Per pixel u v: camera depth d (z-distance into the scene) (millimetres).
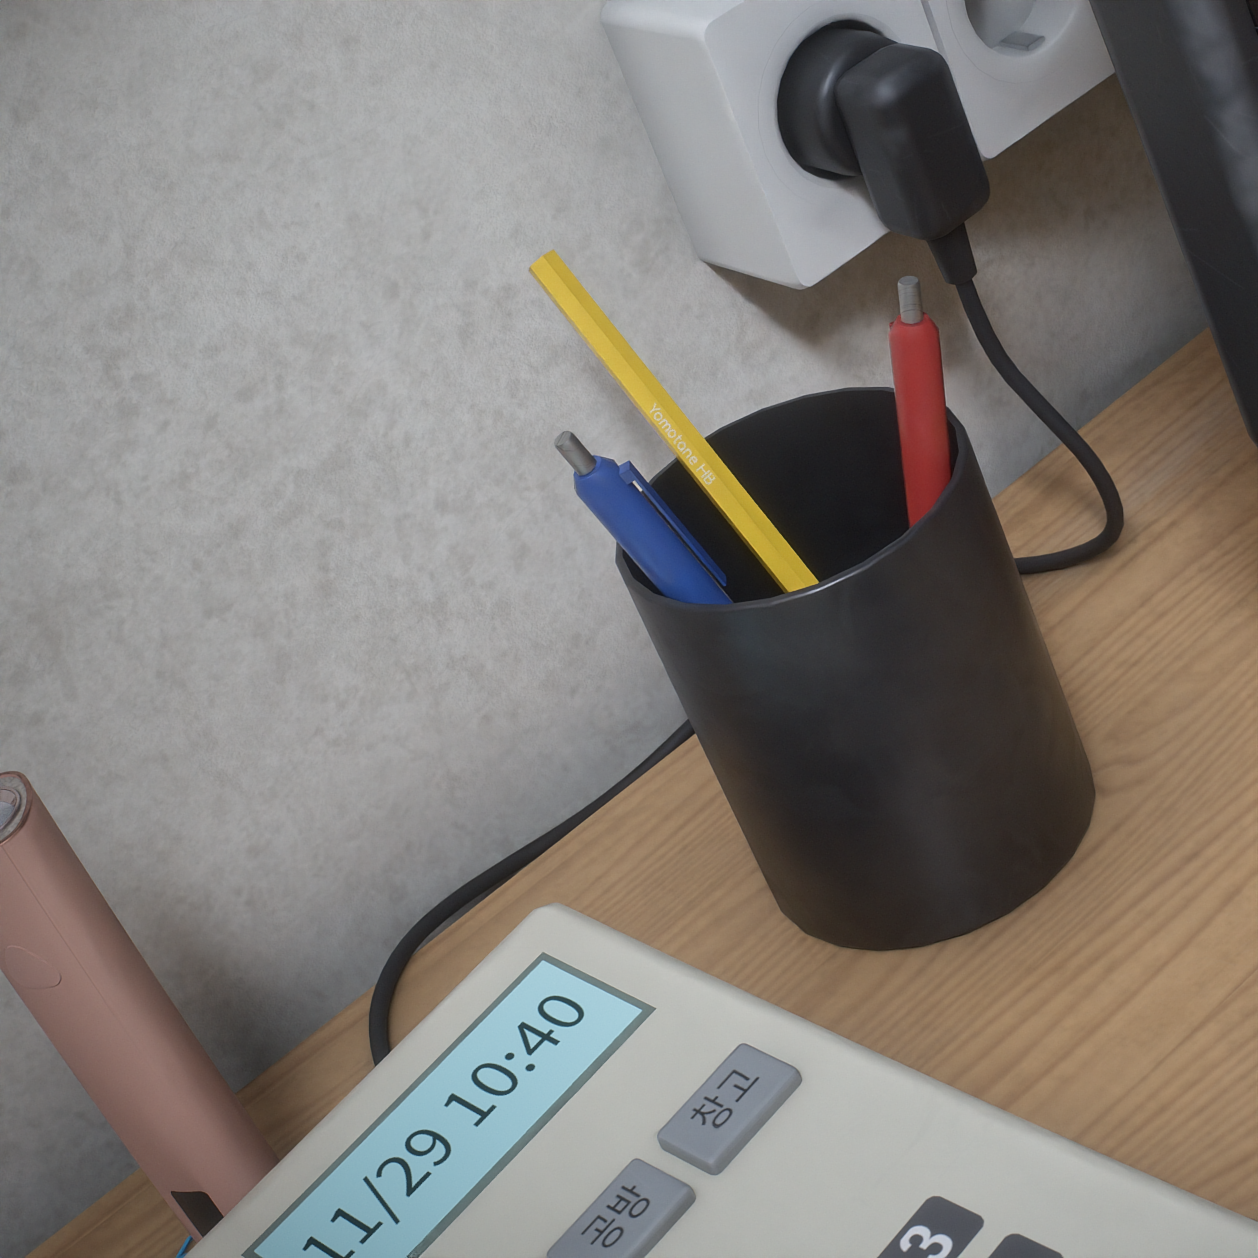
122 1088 511
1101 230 758
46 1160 602
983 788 569
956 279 639
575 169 641
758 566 615
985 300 736
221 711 609
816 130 620
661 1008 515
